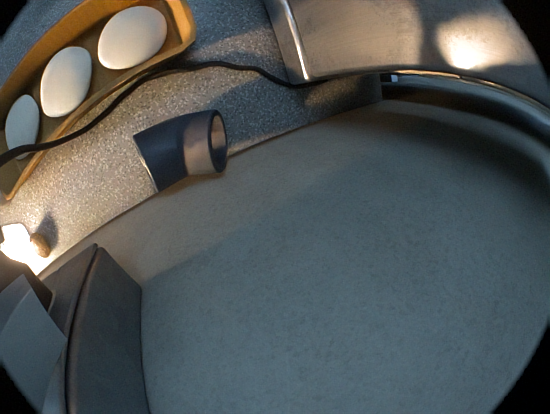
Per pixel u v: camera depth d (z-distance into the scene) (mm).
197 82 186
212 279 93
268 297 77
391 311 53
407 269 63
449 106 240
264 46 195
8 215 93
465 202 73
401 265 66
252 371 50
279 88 229
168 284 97
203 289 89
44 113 99
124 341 53
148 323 75
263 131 246
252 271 91
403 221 85
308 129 270
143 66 118
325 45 140
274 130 252
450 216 72
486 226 53
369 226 91
